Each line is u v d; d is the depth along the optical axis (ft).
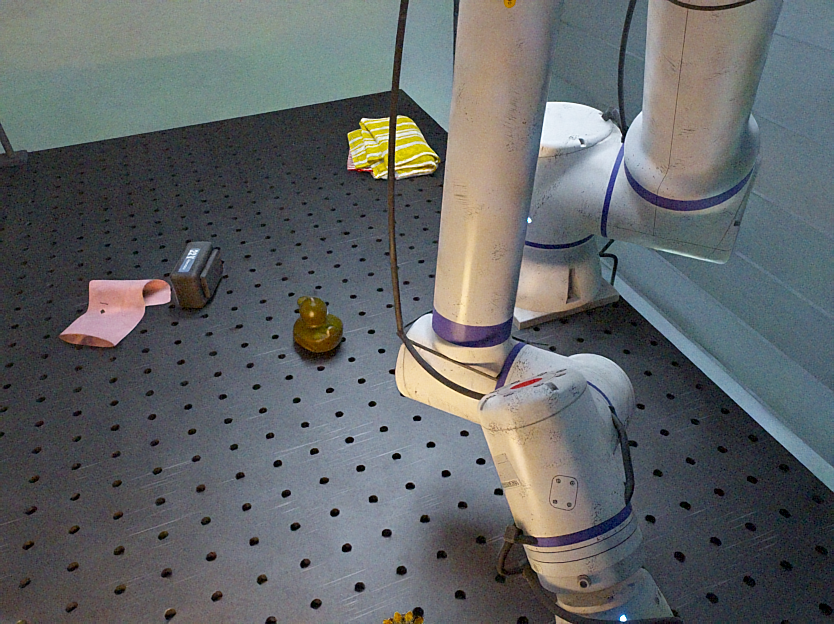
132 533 2.633
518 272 2.154
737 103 2.269
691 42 2.023
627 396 2.218
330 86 9.757
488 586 2.404
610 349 3.361
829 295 5.040
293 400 3.176
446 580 2.427
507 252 2.058
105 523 2.674
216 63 9.000
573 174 3.069
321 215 4.514
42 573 2.518
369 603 2.371
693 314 6.521
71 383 3.313
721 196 2.670
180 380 3.299
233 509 2.699
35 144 8.776
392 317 3.625
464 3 1.786
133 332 3.606
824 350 5.202
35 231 4.474
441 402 2.332
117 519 2.732
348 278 3.927
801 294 5.284
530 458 1.758
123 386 3.282
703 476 2.744
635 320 3.531
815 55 4.637
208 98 9.224
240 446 2.954
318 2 9.029
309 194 4.752
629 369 3.244
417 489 2.740
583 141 3.028
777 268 5.431
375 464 2.847
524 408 1.751
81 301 3.843
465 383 2.248
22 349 3.530
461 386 2.052
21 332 3.641
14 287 3.975
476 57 1.796
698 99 2.229
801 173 4.983
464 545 2.534
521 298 3.517
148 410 3.148
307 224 4.428
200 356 3.433
